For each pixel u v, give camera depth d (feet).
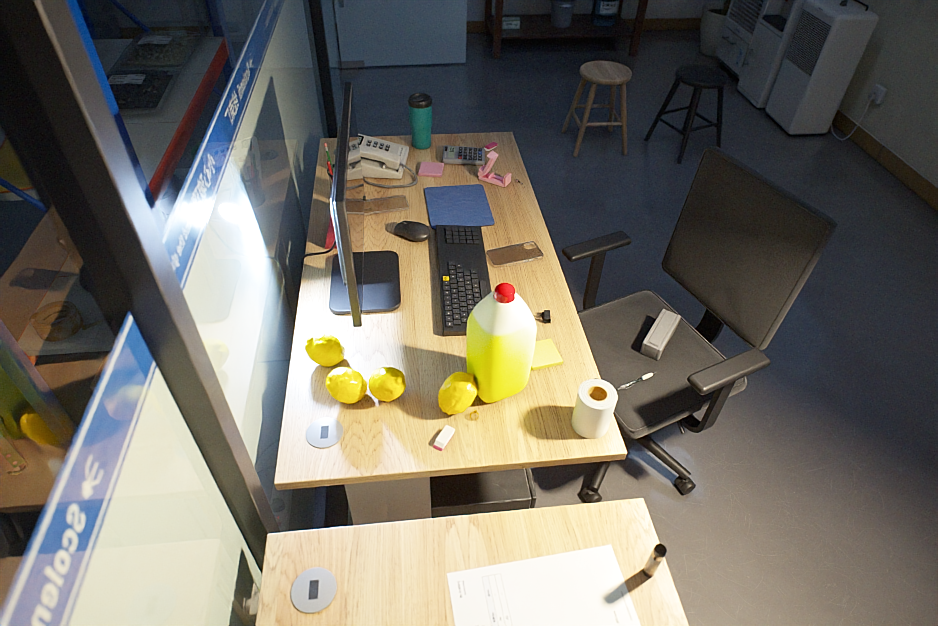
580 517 3.645
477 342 3.877
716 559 5.923
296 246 5.835
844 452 6.865
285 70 5.827
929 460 6.807
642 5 14.836
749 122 12.999
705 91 14.145
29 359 5.083
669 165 11.564
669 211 10.404
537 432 4.093
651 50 16.021
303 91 6.891
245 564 3.628
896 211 10.561
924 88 10.693
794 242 4.859
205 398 2.736
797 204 4.793
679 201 10.642
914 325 8.434
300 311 4.915
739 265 5.405
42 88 1.738
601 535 3.564
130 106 4.926
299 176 6.260
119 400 2.207
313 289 5.116
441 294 5.005
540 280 5.263
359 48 14.407
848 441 6.977
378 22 14.070
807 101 11.987
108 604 2.035
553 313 4.959
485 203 6.108
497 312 3.737
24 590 1.559
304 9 7.373
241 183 4.094
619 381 5.571
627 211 10.376
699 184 5.610
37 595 1.664
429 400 4.274
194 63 5.717
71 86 1.744
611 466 6.674
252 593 3.734
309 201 6.832
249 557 3.721
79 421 6.963
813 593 5.697
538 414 4.204
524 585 3.339
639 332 6.038
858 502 6.405
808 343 8.133
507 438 4.053
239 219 3.860
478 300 4.971
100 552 2.007
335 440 4.005
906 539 6.109
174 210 2.767
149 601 2.339
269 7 5.236
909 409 7.338
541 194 10.715
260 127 4.766
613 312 6.278
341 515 6.185
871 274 9.251
